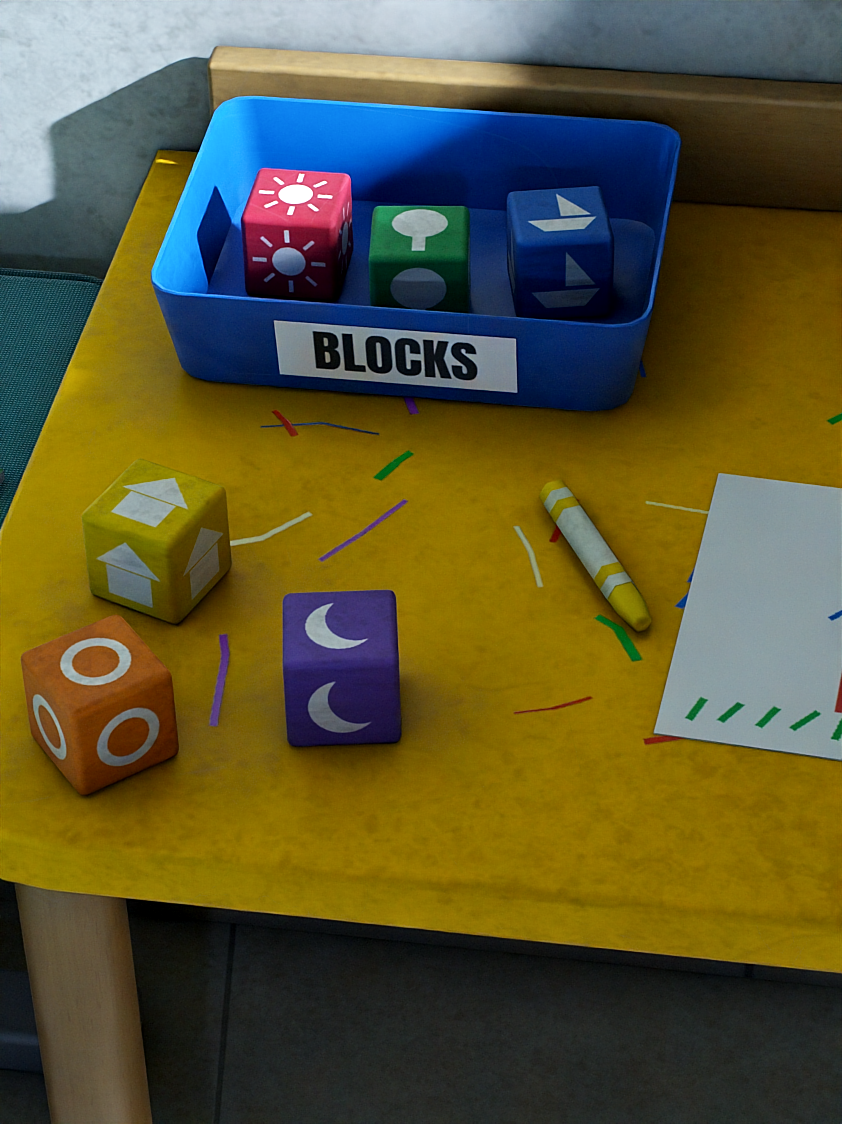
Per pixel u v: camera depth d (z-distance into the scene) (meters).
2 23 1.333
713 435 1.184
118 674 1.026
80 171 1.378
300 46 1.316
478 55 1.303
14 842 1.027
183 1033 1.615
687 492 1.157
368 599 1.053
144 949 1.662
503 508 1.153
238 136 1.298
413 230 1.221
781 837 1.014
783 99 1.270
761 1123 1.557
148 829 1.026
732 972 1.632
